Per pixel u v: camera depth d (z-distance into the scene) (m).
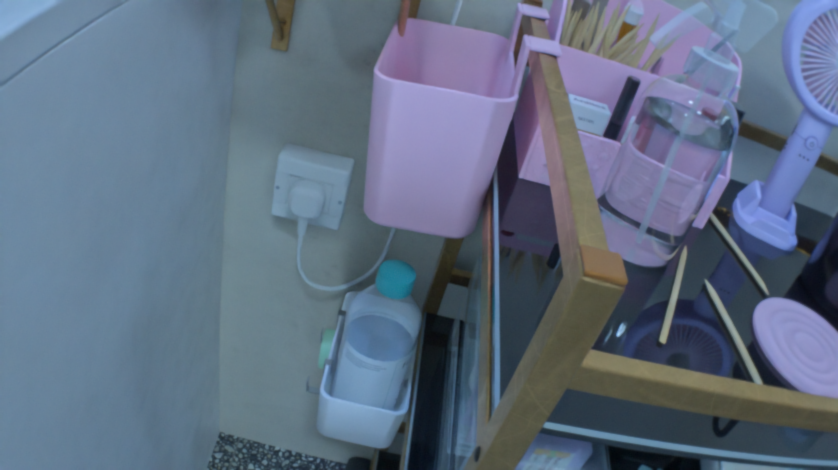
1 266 0.250
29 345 0.291
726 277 0.396
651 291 0.362
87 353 0.376
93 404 0.399
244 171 0.637
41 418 0.315
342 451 0.919
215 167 0.590
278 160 0.591
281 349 0.793
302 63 0.560
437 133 0.390
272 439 0.921
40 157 0.267
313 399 0.849
